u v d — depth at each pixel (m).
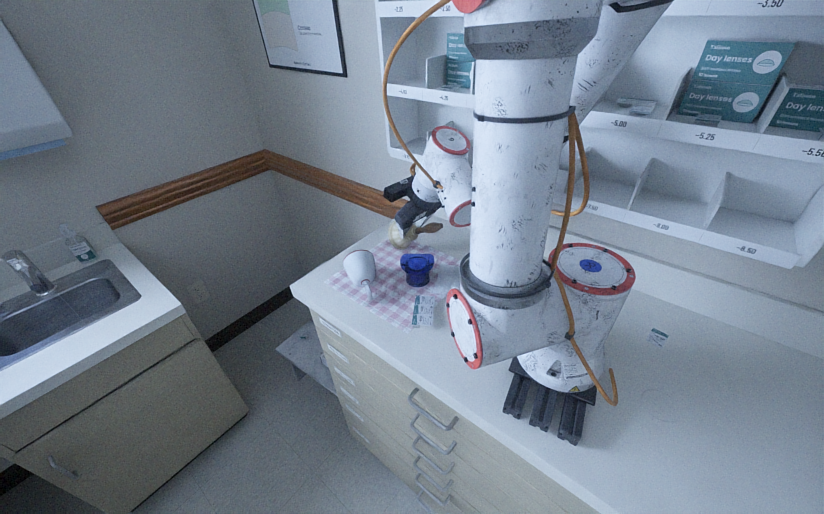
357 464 1.337
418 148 0.905
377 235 1.013
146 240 1.366
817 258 0.581
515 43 0.266
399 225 0.782
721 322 0.710
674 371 0.623
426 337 0.704
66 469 0.938
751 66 0.479
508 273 0.395
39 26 0.965
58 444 0.901
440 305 0.776
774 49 0.458
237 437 1.436
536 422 0.540
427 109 0.913
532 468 0.577
